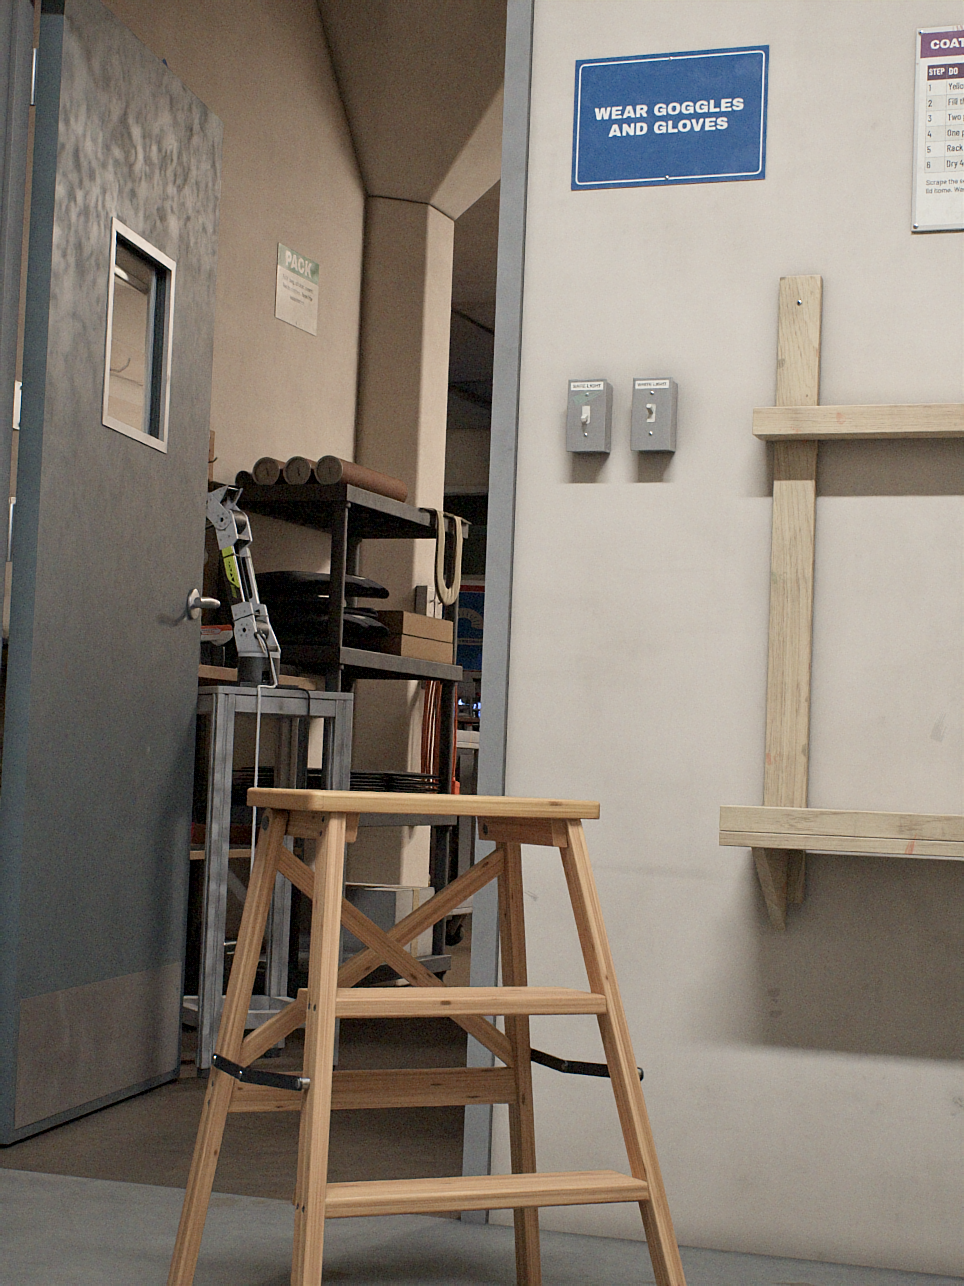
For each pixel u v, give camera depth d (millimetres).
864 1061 3156
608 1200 2541
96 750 4187
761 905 3222
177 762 4658
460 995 2556
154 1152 3843
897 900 3155
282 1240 3155
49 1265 2943
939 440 3180
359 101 6834
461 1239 3209
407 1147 3995
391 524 6557
